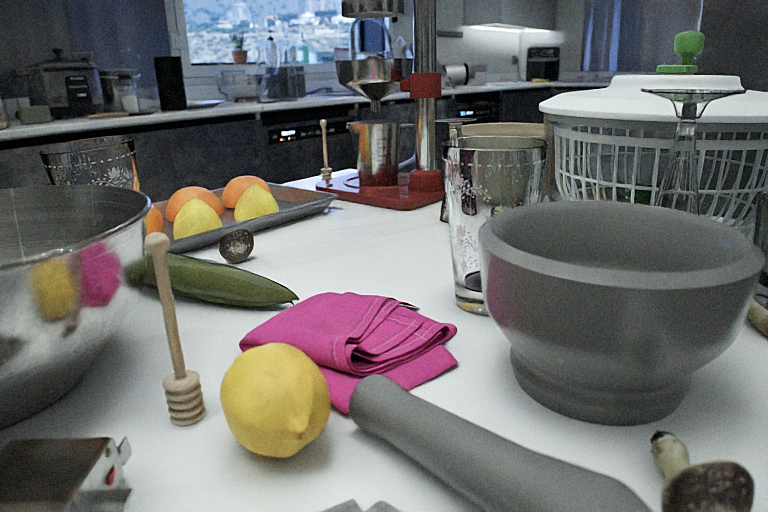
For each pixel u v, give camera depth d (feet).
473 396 1.028
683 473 0.676
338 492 0.798
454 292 1.513
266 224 2.167
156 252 0.868
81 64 6.131
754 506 0.734
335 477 0.829
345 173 3.342
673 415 0.945
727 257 0.922
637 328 0.777
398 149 2.712
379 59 2.425
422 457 0.783
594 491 0.608
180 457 0.879
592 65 15.572
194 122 6.547
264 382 0.810
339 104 8.315
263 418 0.788
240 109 6.872
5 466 0.720
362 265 1.745
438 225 2.167
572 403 0.928
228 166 6.920
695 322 0.772
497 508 0.677
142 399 1.043
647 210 1.126
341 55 11.526
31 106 5.613
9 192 1.313
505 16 13.624
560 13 15.753
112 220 1.300
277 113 7.508
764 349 1.150
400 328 1.196
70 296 0.849
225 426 0.958
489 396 1.026
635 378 0.840
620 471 0.818
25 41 6.638
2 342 0.774
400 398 0.861
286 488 0.808
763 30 4.790
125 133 5.911
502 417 0.962
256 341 1.147
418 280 1.607
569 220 1.177
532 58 15.308
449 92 10.428
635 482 0.794
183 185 6.472
